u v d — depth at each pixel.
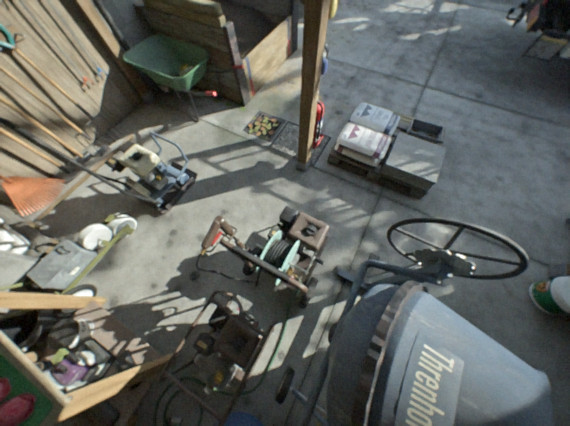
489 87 2.691
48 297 1.278
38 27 1.725
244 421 1.225
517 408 0.455
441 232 1.868
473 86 2.706
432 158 1.888
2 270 1.483
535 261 1.740
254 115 2.568
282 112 2.580
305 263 1.612
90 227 1.622
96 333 1.463
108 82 2.296
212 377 1.236
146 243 1.887
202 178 2.181
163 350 1.529
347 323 0.680
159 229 1.943
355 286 1.009
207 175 2.196
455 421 0.462
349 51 3.110
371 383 0.524
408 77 2.816
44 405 0.720
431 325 0.595
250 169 2.216
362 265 1.054
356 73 2.879
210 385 1.277
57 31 1.823
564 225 1.869
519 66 2.863
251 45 2.725
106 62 2.207
